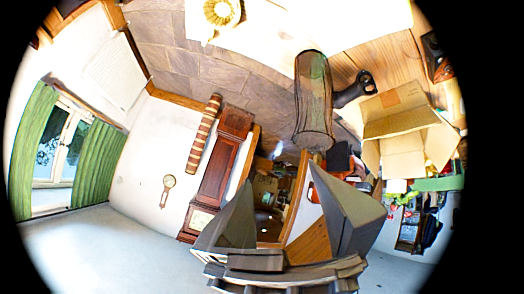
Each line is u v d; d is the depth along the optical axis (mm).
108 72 670
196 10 145
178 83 1521
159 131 1674
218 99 1529
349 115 280
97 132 839
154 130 1656
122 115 1251
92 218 757
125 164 1447
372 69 126
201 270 974
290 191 5043
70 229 379
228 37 205
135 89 1202
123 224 1087
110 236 745
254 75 1092
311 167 93
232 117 1700
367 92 156
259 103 1513
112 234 794
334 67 181
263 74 1043
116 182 1323
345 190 51
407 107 90
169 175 1572
